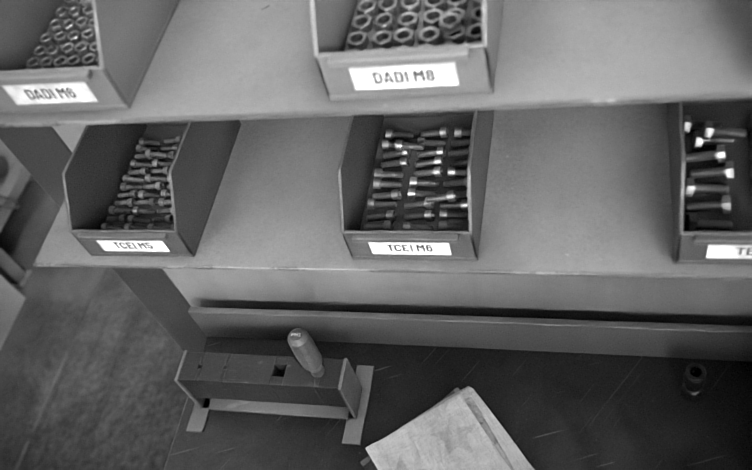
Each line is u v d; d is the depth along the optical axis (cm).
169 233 67.3
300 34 55.6
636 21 48.9
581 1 51.1
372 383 106.2
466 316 100.8
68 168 69.2
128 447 201.5
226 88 54.0
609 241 61.4
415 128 72.6
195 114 53.1
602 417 96.6
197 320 112.8
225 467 103.9
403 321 103.0
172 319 120.7
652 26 48.3
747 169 61.9
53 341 227.1
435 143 70.2
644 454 93.0
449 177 68.2
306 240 68.2
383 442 100.0
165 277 110.3
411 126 72.8
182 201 67.7
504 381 102.1
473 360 104.8
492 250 63.3
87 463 201.5
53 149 90.1
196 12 60.0
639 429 94.8
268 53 55.2
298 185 72.2
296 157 74.4
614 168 65.3
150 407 206.9
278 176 73.4
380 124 72.9
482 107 47.7
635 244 60.7
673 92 44.9
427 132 71.2
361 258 65.5
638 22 48.8
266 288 108.3
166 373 212.0
